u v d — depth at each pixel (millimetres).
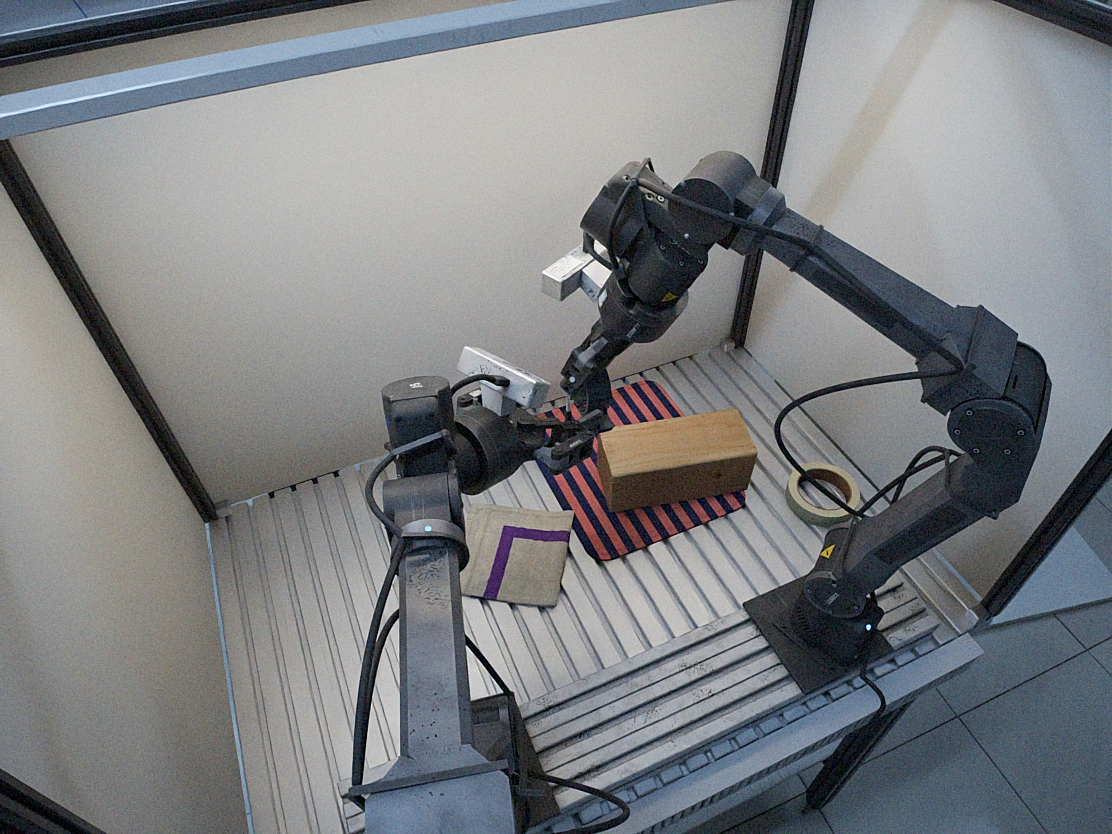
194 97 495
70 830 402
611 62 862
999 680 1681
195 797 655
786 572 981
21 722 420
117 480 738
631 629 930
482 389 684
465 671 464
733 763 816
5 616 442
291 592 992
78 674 513
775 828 1482
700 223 576
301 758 840
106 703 542
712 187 550
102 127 693
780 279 1139
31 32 615
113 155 713
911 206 857
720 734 801
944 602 942
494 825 392
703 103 952
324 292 912
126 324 834
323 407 1032
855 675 873
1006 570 865
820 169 980
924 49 772
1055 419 765
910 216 863
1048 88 663
